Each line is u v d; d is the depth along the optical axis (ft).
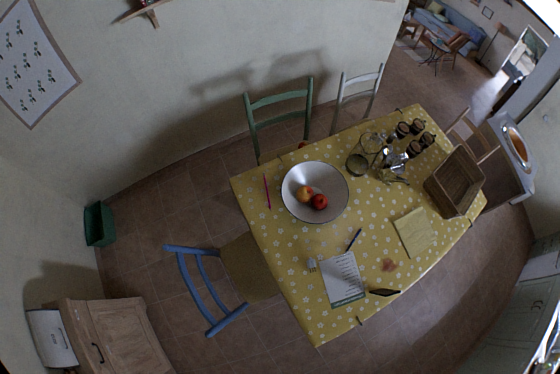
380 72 3.662
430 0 10.950
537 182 3.941
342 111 6.778
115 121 3.413
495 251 4.500
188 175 5.767
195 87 3.933
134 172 5.026
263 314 4.257
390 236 2.658
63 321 1.523
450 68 8.941
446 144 3.356
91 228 4.578
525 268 3.613
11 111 1.223
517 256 4.227
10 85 0.927
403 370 3.285
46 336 0.968
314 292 2.376
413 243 2.584
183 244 4.938
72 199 4.147
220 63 3.719
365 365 3.527
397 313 4.116
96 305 2.450
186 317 4.118
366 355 3.666
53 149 2.676
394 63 8.364
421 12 11.045
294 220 2.779
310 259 2.517
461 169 3.063
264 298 3.188
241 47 3.599
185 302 4.293
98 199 4.922
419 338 3.698
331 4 3.319
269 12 3.098
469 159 2.818
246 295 3.196
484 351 2.396
